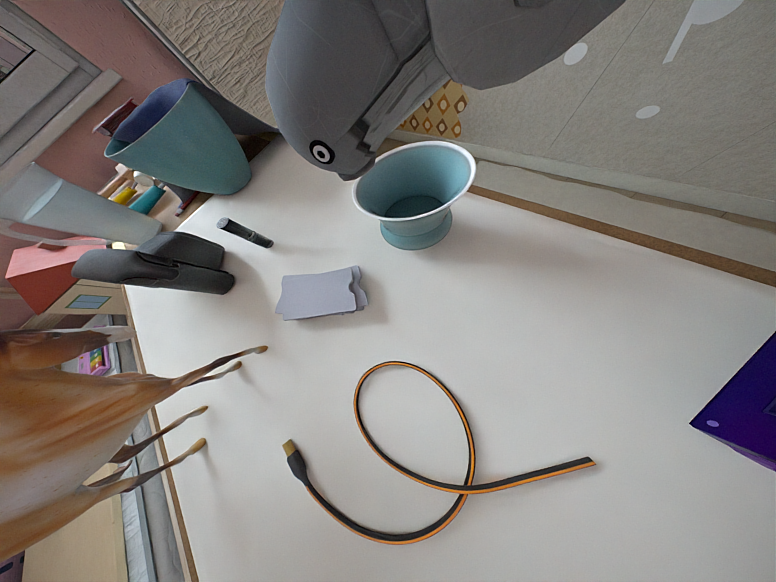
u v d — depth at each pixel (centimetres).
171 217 38.7
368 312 18.0
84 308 84.0
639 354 11.5
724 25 44.2
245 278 25.2
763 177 58.9
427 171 13.6
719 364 10.4
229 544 15.0
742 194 64.4
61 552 60.8
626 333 12.0
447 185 13.2
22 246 83.5
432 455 13.0
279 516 14.6
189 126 21.9
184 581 54.3
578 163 85.0
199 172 25.9
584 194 87.1
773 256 62.4
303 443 15.9
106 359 91.1
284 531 14.2
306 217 25.4
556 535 10.2
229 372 20.8
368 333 17.3
